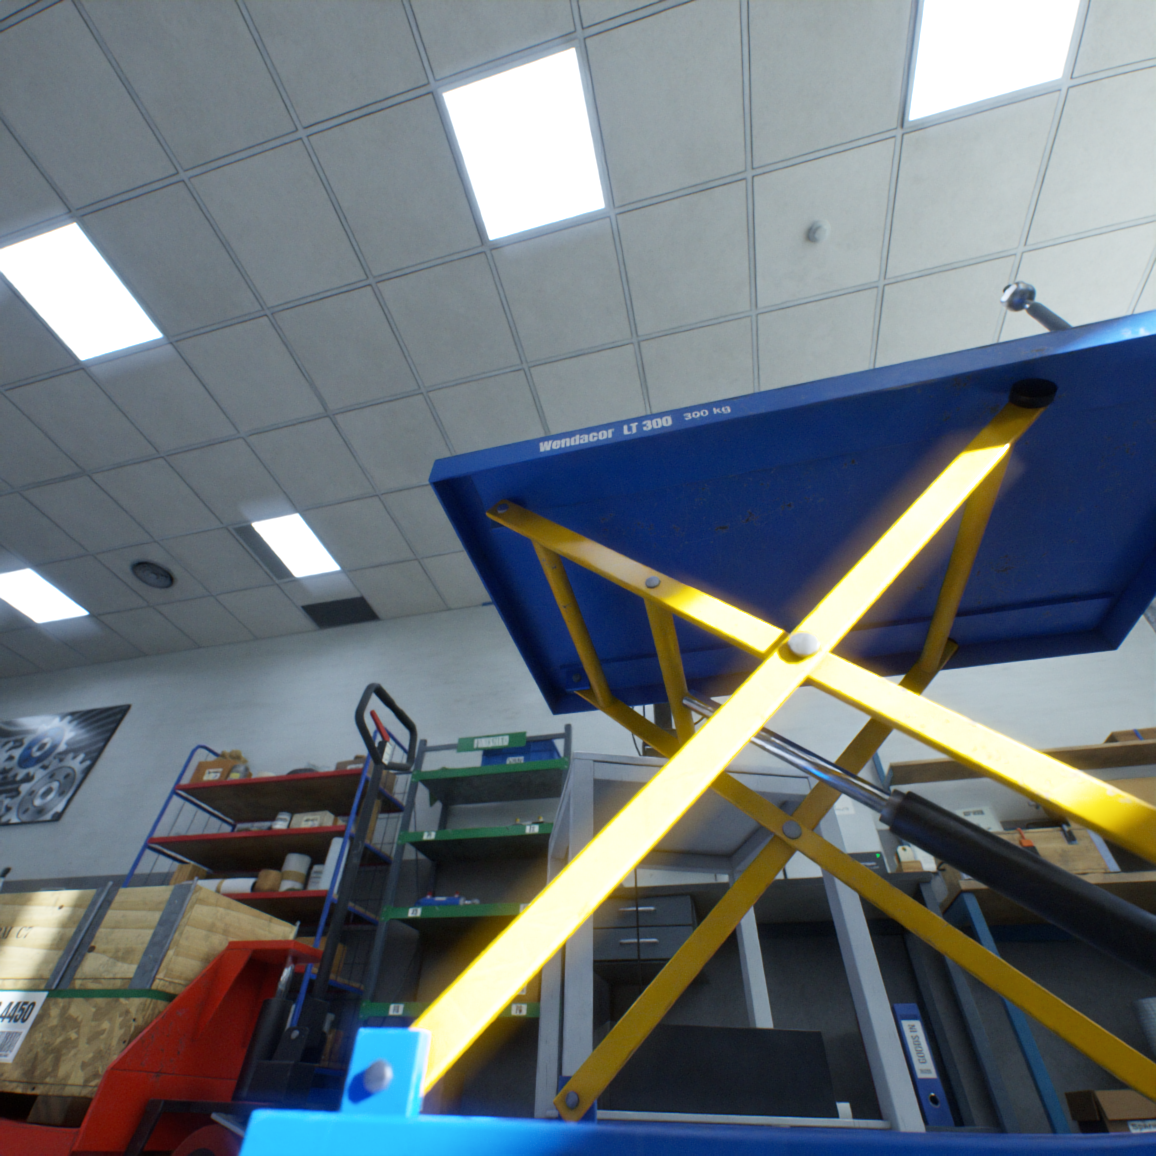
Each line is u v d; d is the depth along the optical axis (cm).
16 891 381.5
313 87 228.2
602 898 34.9
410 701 408.1
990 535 70.8
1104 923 41.6
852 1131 54.0
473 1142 24.6
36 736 480.0
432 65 222.4
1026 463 63.0
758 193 250.1
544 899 35.4
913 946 239.0
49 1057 120.7
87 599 464.7
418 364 312.1
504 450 62.8
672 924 222.5
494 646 423.4
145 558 427.8
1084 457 62.3
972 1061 216.8
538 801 333.2
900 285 275.5
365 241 268.3
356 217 261.1
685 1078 81.1
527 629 86.7
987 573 75.5
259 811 349.5
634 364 308.8
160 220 264.0
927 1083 186.6
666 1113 73.4
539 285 280.7
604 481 65.6
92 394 329.9
